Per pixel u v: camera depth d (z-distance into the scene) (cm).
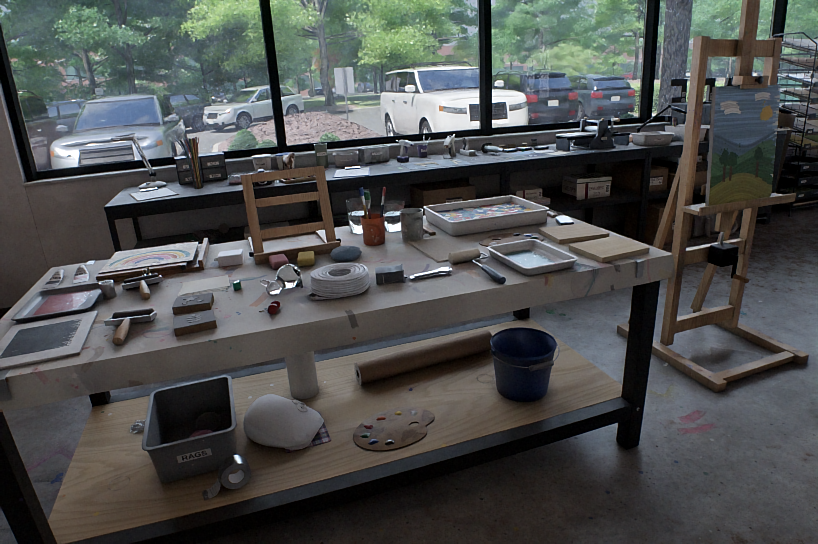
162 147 838.9
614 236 178.2
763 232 432.7
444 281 151.0
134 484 155.7
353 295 144.5
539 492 171.7
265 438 168.2
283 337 128.0
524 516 162.3
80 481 157.4
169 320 134.5
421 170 323.2
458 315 142.6
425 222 216.8
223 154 328.2
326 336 131.5
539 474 179.8
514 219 200.3
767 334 263.9
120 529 138.6
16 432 215.9
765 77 209.5
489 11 383.1
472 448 165.2
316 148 352.0
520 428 173.4
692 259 238.9
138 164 343.3
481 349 219.5
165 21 2259.6
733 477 171.1
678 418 203.9
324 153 353.6
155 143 829.3
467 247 180.9
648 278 162.0
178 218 351.3
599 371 204.1
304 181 306.9
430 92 1064.6
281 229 182.4
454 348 214.6
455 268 161.1
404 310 136.8
